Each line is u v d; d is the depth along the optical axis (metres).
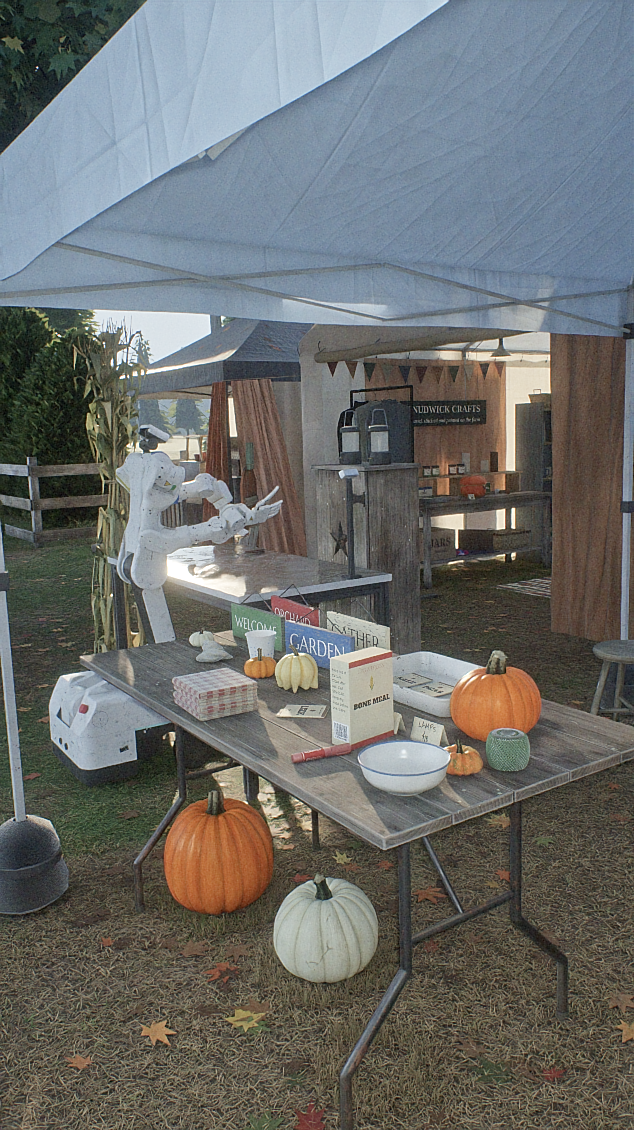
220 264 2.904
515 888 1.955
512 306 3.664
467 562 9.080
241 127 1.137
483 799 1.569
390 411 7.188
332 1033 2.055
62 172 1.631
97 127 1.474
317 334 7.304
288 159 2.602
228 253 2.920
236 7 1.092
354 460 4.528
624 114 2.899
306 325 9.526
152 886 2.782
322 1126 1.800
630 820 3.125
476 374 8.677
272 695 2.225
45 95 3.876
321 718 2.036
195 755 3.752
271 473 7.954
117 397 4.679
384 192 2.856
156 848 3.041
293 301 3.083
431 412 8.345
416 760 1.697
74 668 5.441
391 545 4.386
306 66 1.008
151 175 1.344
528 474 8.873
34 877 2.630
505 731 1.716
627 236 3.686
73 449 13.459
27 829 2.657
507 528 8.774
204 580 3.635
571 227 3.449
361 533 4.319
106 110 1.436
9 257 2.042
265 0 1.044
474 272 3.536
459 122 2.635
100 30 3.470
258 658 2.402
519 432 8.910
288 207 2.808
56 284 2.611
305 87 1.018
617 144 3.043
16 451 14.652
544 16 2.371
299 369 8.369
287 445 8.320
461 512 7.863
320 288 3.136
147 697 2.244
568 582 5.337
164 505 3.546
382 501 4.323
